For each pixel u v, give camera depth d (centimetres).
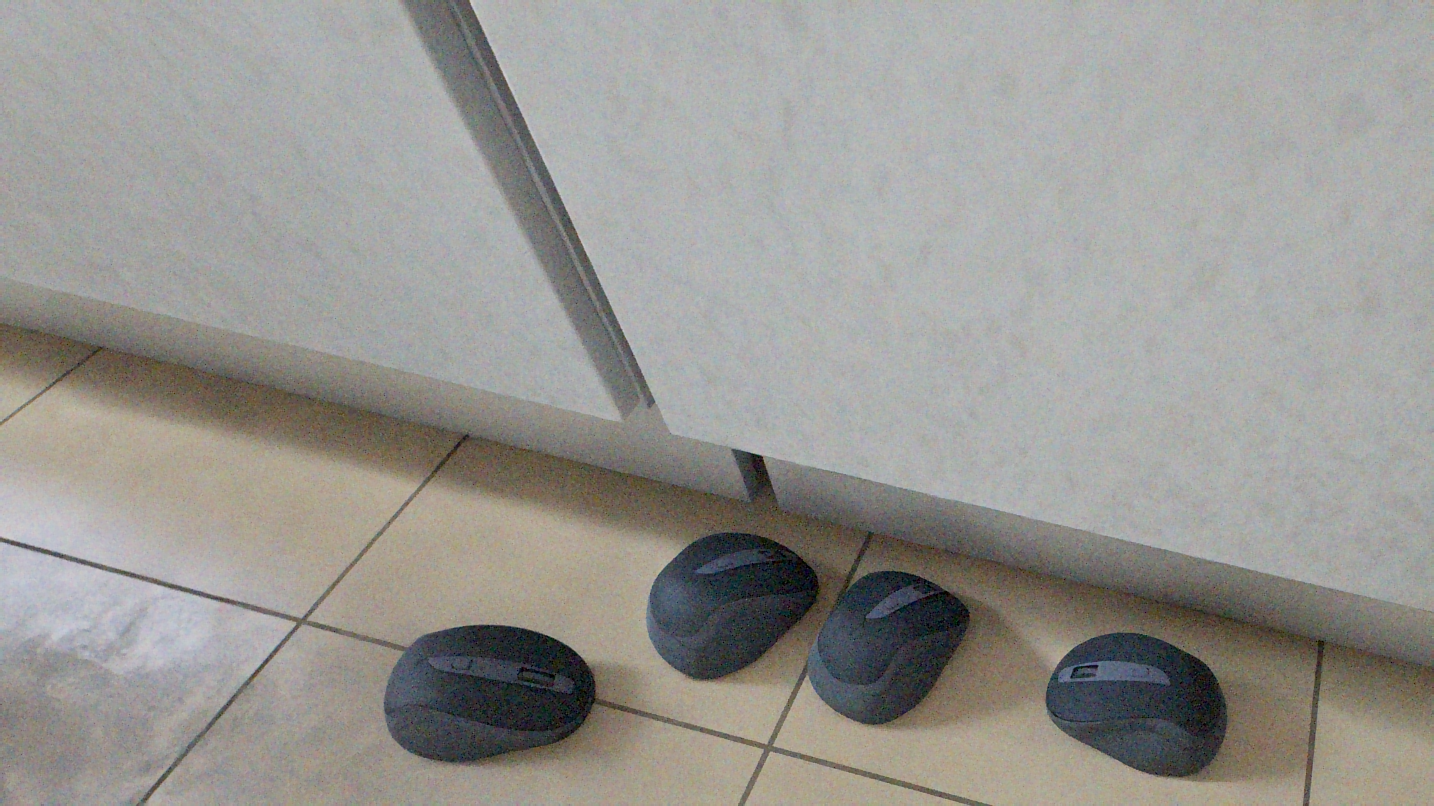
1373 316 19.6
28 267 33.1
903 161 19.4
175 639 38.2
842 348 25.1
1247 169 17.5
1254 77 16.0
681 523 43.0
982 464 28.1
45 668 37.1
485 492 43.5
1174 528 28.3
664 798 35.2
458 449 45.0
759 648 38.3
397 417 45.8
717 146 20.3
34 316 46.8
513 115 22.9
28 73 24.2
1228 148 17.2
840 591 41.2
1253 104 16.4
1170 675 34.5
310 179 24.9
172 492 42.6
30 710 36.0
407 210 24.9
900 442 28.2
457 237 25.4
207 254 29.3
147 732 35.7
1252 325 20.7
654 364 28.1
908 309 23.1
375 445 44.8
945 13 16.4
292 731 36.1
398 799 34.7
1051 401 24.7
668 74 19.1
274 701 36.8
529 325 28.0
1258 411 23.0
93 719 35.9
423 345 30.6
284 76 21.9
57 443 43.9
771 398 28.0
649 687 37.9
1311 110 16.2
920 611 36.3
